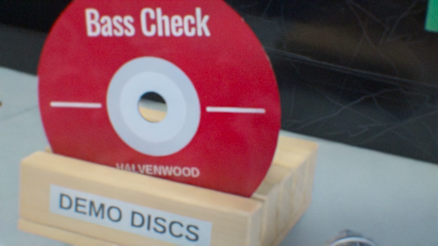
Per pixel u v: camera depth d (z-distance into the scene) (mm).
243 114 414
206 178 429
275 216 443
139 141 436
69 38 435
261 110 411
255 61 406
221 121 419
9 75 703
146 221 422
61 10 678
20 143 565
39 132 587
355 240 403
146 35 421
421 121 592
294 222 484
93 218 432
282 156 478
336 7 597
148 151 435
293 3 608
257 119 412
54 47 439
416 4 575
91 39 431
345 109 611
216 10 406
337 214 506
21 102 642
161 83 424
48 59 441
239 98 413
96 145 444
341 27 599
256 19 622
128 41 424
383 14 585
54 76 443
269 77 405
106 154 444
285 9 612
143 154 437
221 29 407
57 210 438
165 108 659
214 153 424
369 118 606
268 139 413
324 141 622
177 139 429
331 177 559
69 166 437
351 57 601
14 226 453
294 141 502
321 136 623
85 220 434
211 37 410
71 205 434
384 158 600
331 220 497
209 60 413
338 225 492
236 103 414
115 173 434
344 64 604
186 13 411
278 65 623
